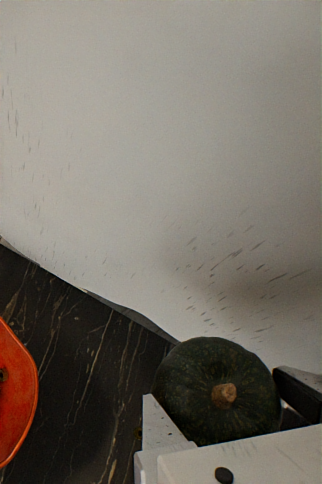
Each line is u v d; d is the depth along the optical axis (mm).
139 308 402
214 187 213
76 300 418
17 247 429
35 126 246
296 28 133
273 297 259
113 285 380
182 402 188
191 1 142
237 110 170
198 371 189
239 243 241
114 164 233
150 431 171
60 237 349
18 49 204
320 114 154
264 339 308
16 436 339
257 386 178
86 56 184
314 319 254
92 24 170
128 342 404
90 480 375
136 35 162
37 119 239
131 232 288
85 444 383
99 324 411
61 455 382
